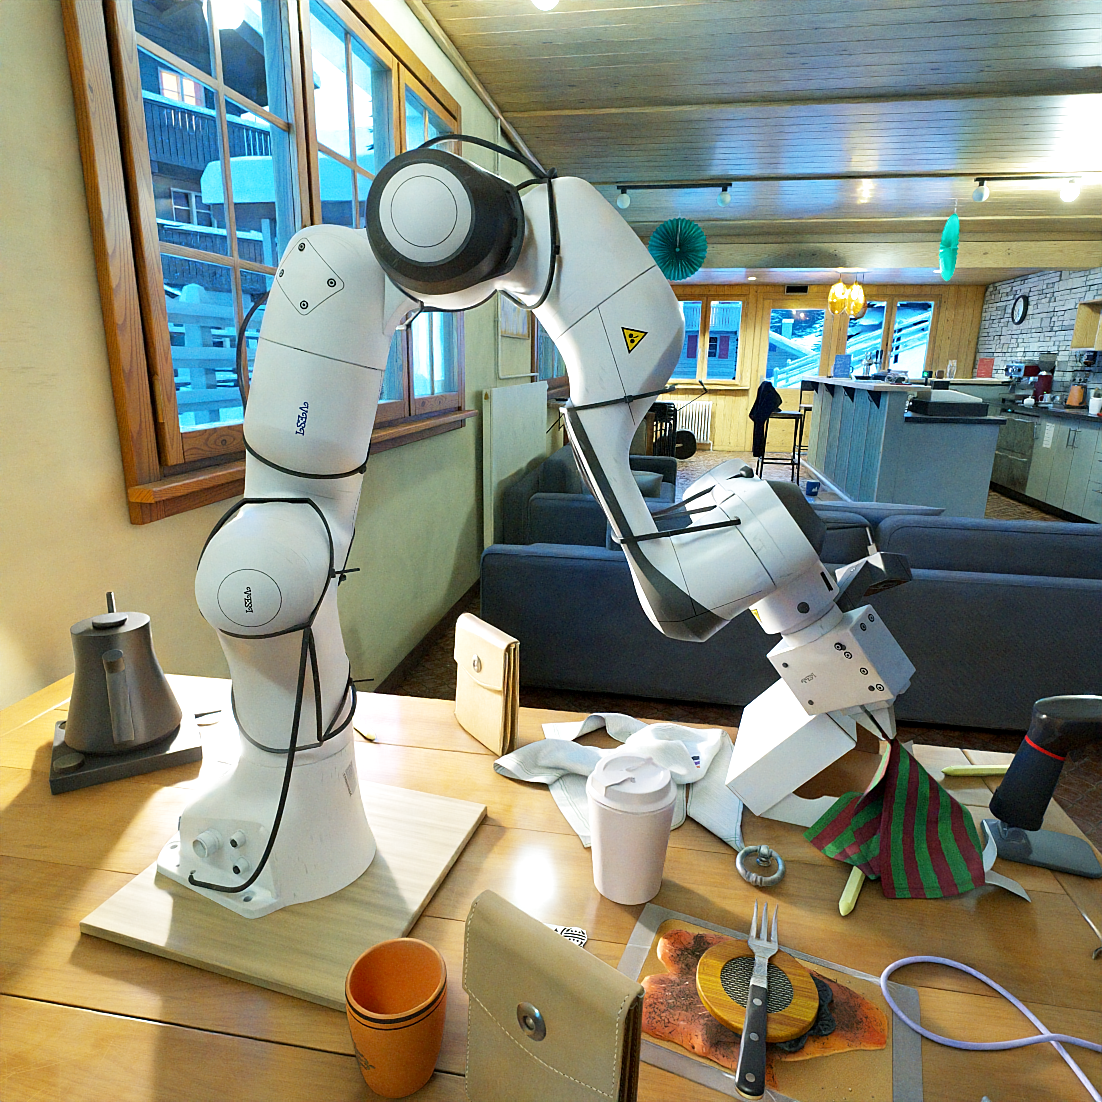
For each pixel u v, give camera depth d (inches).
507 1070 19.64
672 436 314.19
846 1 102.11
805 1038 22.82
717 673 102.89
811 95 138.31
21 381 46.17
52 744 40.12
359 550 97.84
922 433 215.66
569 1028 17.66
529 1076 19.11
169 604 61.15
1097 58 119.63
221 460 66.19
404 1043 20.37
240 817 27.97
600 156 182.46
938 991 25.25
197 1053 22.58
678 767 36.60
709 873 30.87
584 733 41.63
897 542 100.89
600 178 204.70
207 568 22.72
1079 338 267.43
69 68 48.09
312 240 23.45
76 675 37.28
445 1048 22.87
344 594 94.12
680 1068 22.35
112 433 53.86
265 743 27.08
